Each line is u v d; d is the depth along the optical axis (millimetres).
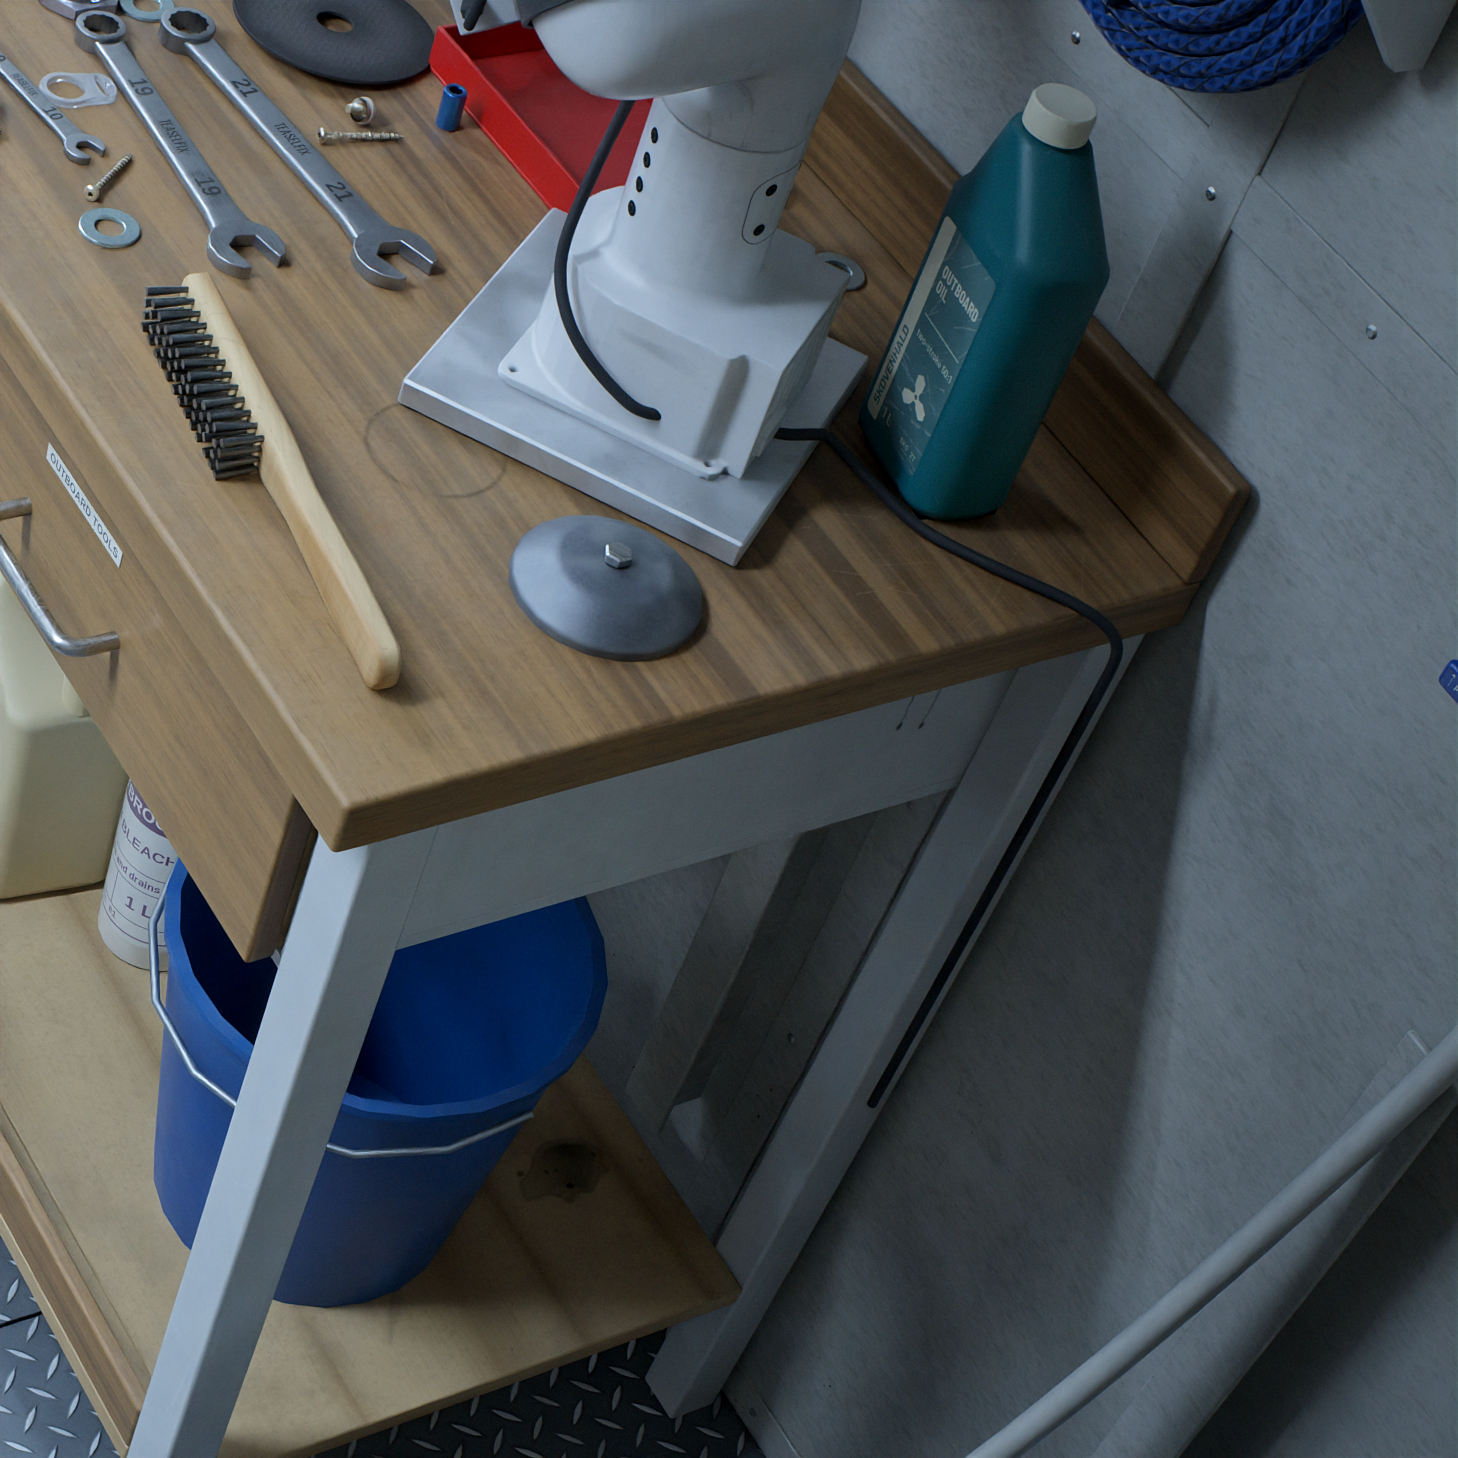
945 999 1979
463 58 1816
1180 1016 1781
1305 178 1523
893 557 1635
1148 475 1660
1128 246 1651
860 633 1594
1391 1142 1575
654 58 1423
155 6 1854
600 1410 2316
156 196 1736
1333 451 1559
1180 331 1631
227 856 1638
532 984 2077
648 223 1571
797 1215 2119
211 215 1719
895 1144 2068
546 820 1654
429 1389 2093
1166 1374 1787
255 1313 1864
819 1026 2106
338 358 1670
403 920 1587
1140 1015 1813
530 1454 2284
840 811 1790
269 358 1661
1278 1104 1725
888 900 2000
